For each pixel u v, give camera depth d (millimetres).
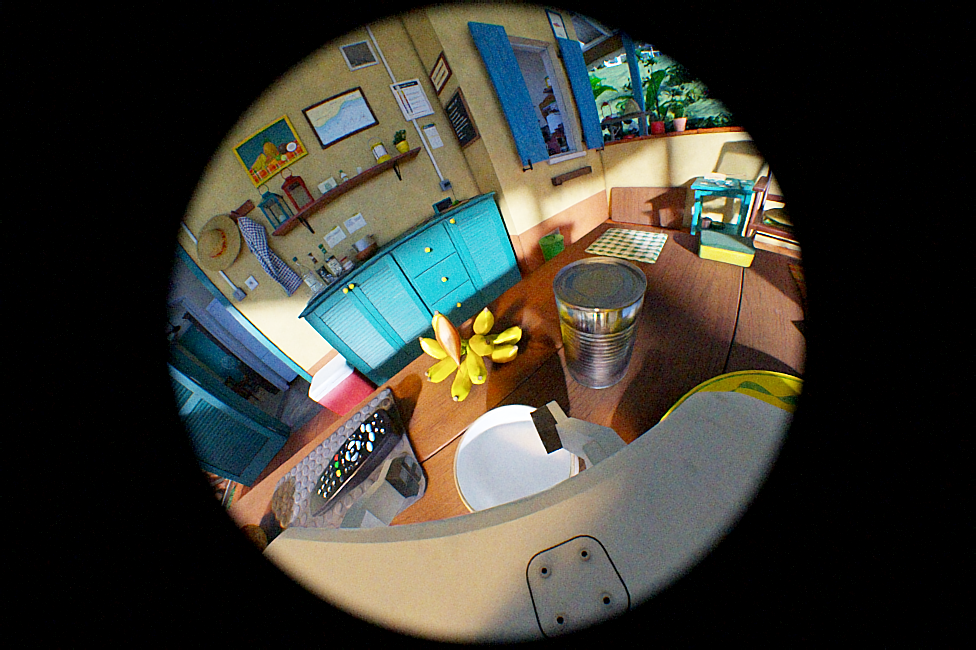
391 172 1194
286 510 165
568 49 920
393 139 1081
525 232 1661
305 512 161
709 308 176
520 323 306
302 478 208
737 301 159
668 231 332
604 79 3238
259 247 817
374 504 64
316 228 1074
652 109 4338
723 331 149
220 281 763
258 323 1025
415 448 208
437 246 1235
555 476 131
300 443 1292
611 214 2206
